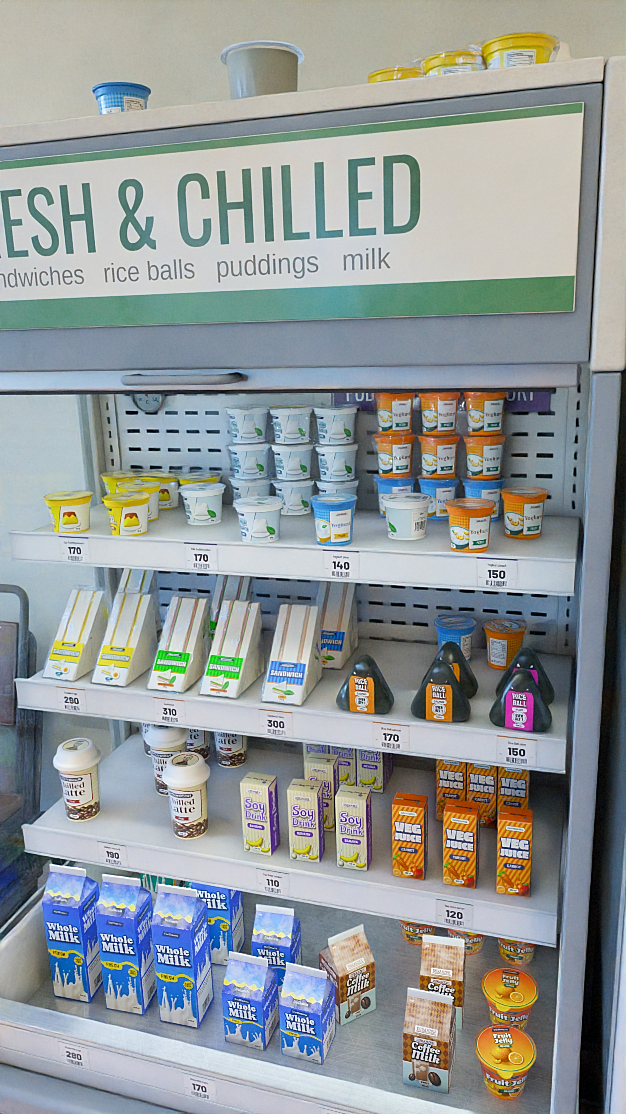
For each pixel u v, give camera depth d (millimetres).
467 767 1347
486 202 779
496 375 846
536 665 1212
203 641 1368
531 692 1138
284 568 1194
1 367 981
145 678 1369
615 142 739
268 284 859
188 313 892
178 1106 1230
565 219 763
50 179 899
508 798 1339
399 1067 1285
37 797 1853
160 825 1398
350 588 1438
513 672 1162
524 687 1138
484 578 1111
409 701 1257
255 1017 1308
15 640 1786
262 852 1311
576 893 939
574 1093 1007
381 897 1216
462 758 1154
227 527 1349
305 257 841
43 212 911
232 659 1308
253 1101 1183
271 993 1335
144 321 909
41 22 1559
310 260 840
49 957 1422
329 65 1431
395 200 802
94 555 1282
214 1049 1328
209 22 1471
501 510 1389
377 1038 1339
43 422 1777
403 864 1241
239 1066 1194
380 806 1434
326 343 861
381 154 795
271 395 1455
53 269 925
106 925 1365
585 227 763
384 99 785
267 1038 1329
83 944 1397
